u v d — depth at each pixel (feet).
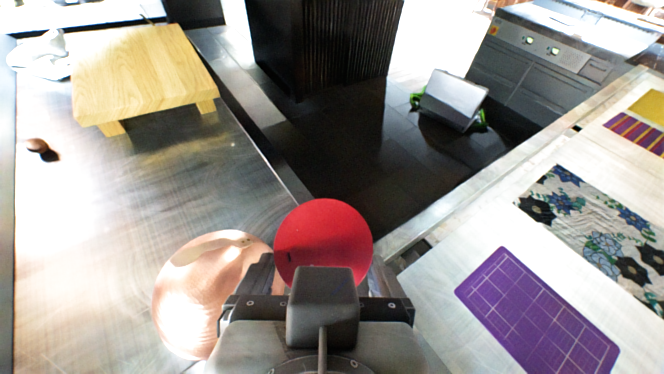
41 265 1.733
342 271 0.447
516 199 2.645
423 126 7.196
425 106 7.201
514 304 1.952
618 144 3.469
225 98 3.107
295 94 7.027
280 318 0.427
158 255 1.851
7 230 1.829
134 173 2.285
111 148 2.442
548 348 1.782
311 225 0.761
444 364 1.599
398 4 7.171
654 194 2.906
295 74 6.608
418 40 11.116
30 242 1.821
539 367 1.703
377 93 8.056
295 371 0.307
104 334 1.527
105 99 2.339
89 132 2.544
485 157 6.612
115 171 2.279
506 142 7.106
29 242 1.820
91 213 2.005
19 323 1.520
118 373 1.423
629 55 5.742
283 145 6.154
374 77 8.604
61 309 1.585
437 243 2.362
